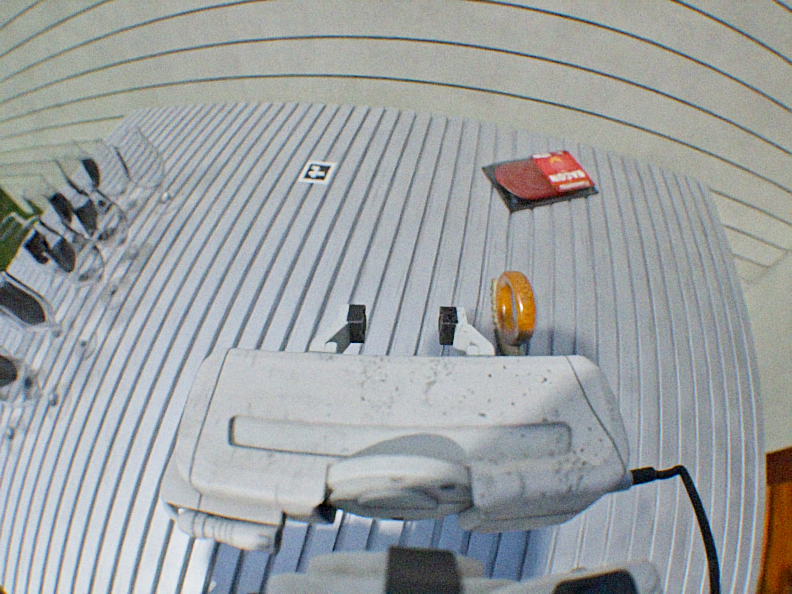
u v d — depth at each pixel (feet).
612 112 2.401
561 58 2.171
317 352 0.585
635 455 1.354
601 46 1.975
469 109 2.807
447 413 0.467
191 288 1.825
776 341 2.773
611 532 1.168
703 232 1.930
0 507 1.135
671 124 2.263
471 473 0.397
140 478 1.346
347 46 2.514
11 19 2.057
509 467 0.386
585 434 0.424
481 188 2.106
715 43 1.546
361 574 0.280
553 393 0.483
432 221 1.985
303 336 1.671
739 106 1.829
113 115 3.532
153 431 1.444
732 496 1.138
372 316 1.756
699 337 1.571
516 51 2.238
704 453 1.273
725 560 0.985
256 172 2.257
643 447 1.333
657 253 1.890
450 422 0.456
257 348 1.671
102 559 1.108
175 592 1.080
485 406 0.473
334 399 0.485
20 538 1.072
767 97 1.626
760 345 3.045
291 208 2.073
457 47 2.339
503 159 2.240
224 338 1.675
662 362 1.523
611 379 1.504
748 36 1.356
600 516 1.209
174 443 1.441
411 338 1.651
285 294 1.786
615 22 1.779
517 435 0.444
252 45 2.601
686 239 1.900
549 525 0.439
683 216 1.998
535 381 0.501
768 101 1.646
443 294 1.757
